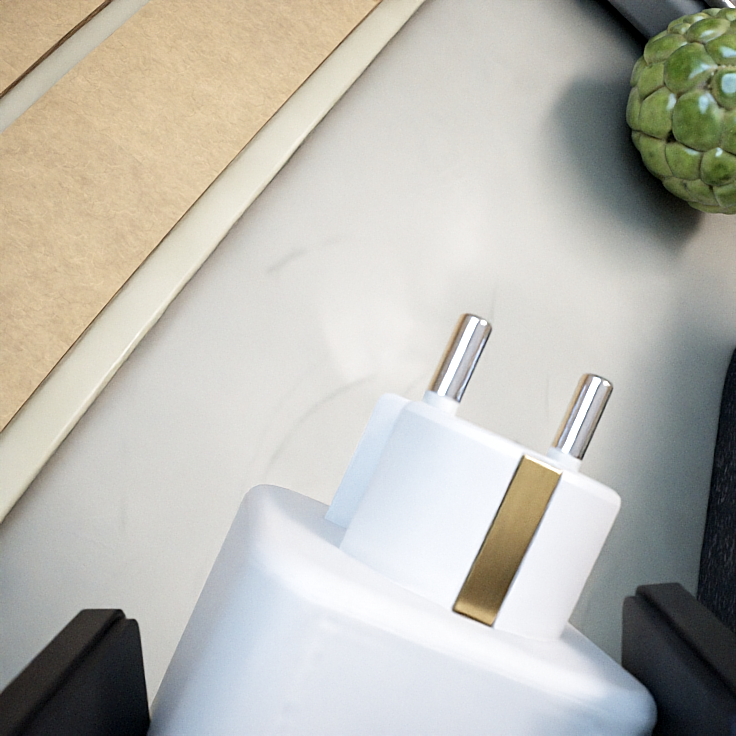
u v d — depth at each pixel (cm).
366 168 26.5
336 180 25.9
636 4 32.6
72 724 8.3
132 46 22.7
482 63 30.1
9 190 20.1
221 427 22.3
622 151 32.3
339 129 26.4
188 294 22.8
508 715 8.5
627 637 10.6
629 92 33.5
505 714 8.5
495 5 31.3
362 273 25.4
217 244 22.8
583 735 8.6
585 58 32.8
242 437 22.4
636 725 8.8
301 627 8.2
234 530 11.5
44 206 20.4
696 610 9.5
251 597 8.4
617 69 33.6
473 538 9.3
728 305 32.9
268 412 23.0
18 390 19.1
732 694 7.5
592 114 32.1
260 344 23.4
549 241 29.2
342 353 24.4
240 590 8.6
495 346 27.0
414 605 8.6
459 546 9.3
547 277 28.7
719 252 33.5
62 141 21.1
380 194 26.5
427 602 9.1
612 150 32.0
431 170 27.7
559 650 9.6
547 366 27.7
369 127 27.0
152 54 22.9
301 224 24.9
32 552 19.3
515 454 9.3
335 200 25.7
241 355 23.0
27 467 19.0
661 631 9.3
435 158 27.9
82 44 22.3
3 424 18.7
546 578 9.5
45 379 19.7
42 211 20.4
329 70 25.8
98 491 20.4
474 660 8.4
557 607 9.8
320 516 11.7
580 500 9.6
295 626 8.2
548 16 32.5
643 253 31.3
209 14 24.0
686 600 9.8
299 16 25.5
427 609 8.7
